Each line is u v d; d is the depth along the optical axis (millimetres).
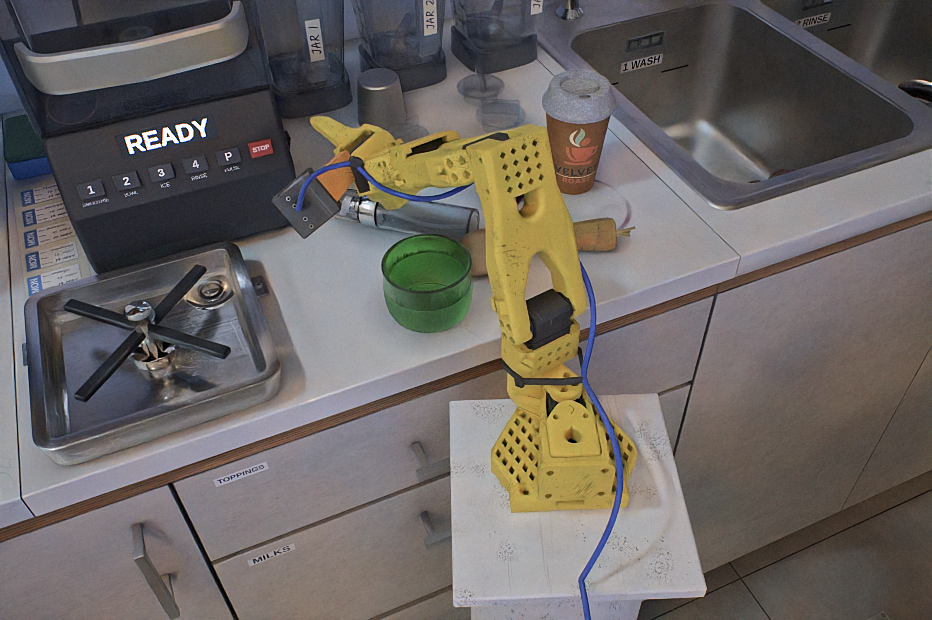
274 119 806
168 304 741
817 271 956
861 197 904
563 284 575
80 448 651
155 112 770
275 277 828
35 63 669
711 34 1289
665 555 577
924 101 1333
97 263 802
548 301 576
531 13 1008
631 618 666
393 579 1019
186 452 692
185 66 710
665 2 1256
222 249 809
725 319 942
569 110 832
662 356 938
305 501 839
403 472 877
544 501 592
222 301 794
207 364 738
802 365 1095
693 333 933
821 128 1163
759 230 867
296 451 782
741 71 1285
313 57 931
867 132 1090
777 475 1308
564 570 570
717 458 1175
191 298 797
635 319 869
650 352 922
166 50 694
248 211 834
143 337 716
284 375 735
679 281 822
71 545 738
